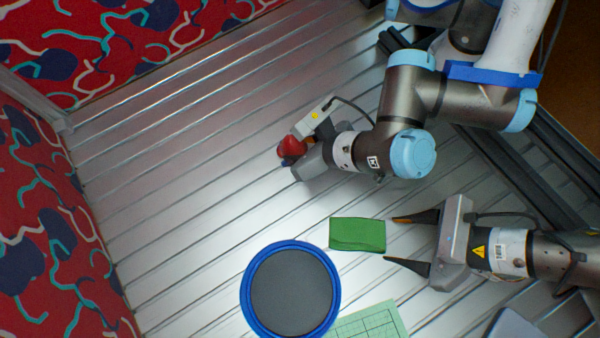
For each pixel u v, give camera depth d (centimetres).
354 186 66.7
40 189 55.1
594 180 60.6
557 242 39.1
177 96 76.6
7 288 38.2
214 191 67.8
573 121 159.8
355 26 81.4
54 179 60.9
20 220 46.5
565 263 37.9
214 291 61.9
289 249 62.6
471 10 53.5
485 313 57.4
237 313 59.3
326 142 51.8
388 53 76.3
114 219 66.7
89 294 51.6
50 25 59.5
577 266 37.2
